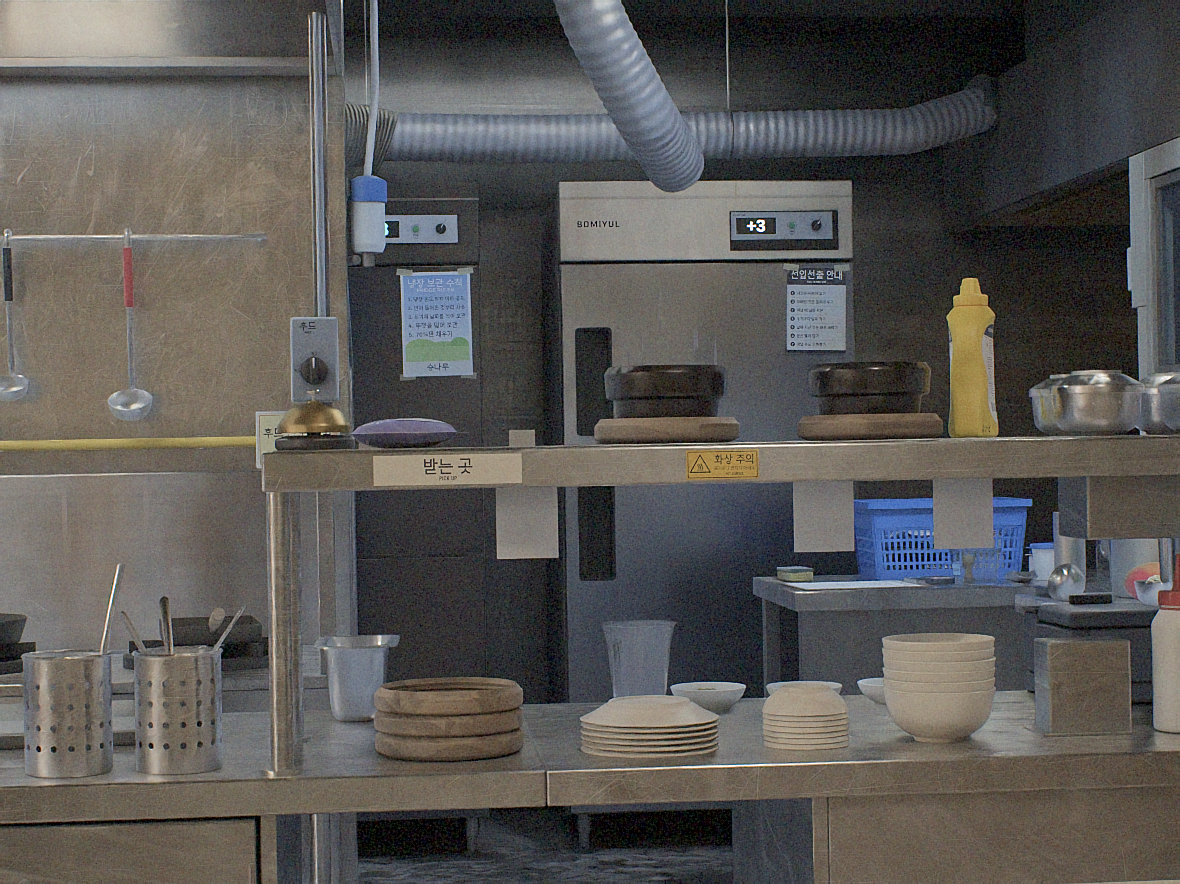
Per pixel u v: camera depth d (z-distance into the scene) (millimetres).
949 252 7416
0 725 2840
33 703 2395
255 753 2555
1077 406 2507
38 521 4500
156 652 2478
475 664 6391
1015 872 2439
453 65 7278
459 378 6393
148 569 4518
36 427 4550
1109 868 2449
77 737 2389
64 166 4559
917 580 5129
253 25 4580
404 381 6380
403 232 6380
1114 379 2503
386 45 7260
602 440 2544
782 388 6474
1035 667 2634
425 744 2451
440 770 2394
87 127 4563
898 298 7400
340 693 2819
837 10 7281
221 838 2356
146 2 4562
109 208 4566
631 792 2392
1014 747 2493
